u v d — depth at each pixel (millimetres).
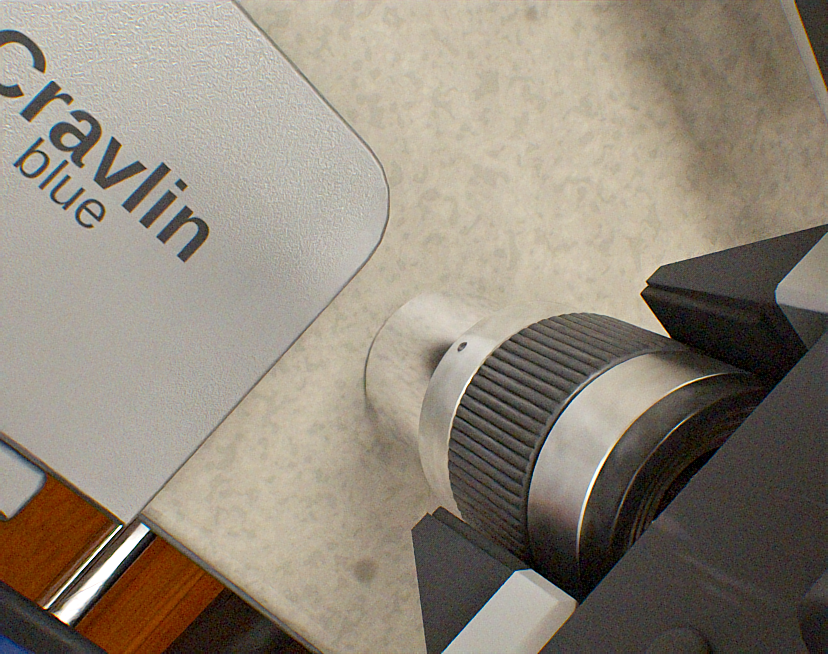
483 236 225
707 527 117
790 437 119
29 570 961
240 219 193
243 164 192
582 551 147
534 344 173
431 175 218
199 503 213
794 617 104
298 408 217
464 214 222
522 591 134
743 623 106
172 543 215
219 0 185
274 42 191
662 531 120
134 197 185
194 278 192
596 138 231
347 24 205
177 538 214
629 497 141
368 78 209
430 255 221
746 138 245
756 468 119
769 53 243
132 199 185
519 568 146
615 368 159
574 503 149
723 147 243
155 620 1015
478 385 176
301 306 201
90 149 182
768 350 156
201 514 213
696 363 156
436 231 221
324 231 200
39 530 957
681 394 147
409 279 221
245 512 217
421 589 152
